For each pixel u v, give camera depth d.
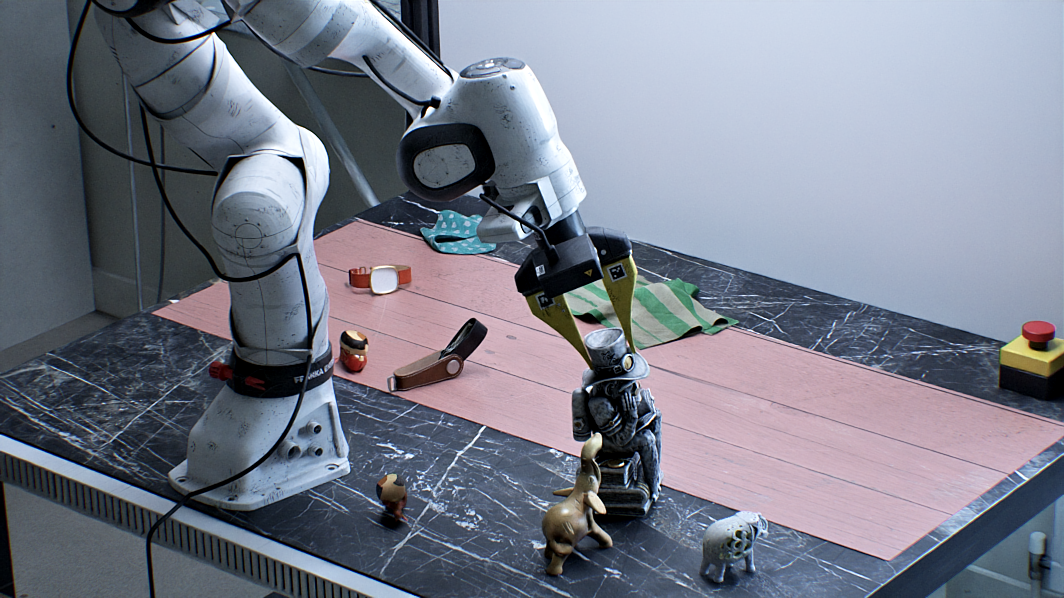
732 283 3.819
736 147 3.797
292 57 3.082
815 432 3.390
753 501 3.230
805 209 3.756
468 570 3.100
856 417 3.425
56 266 5.552
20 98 5.376
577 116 3.961
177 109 3.161
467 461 3.346
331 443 3.328
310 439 3.303
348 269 3.896
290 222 3.139
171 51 3.139
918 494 3.235
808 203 3.749
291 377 3.273
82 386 3.569
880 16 3.578
